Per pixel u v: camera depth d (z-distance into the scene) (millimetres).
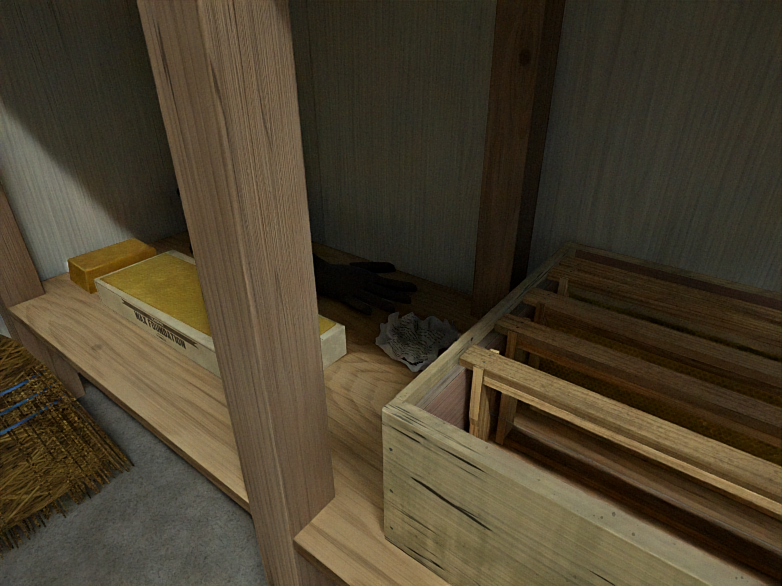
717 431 506
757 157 581
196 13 265
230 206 318
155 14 287
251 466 469
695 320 533
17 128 867
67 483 763
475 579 415
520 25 604
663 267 612
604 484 522
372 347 756
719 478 359
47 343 785
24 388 719
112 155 1004
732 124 583
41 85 876
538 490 331
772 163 574
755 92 559
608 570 319
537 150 689
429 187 881
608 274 611
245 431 445
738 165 595
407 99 837
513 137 665
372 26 822
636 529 306
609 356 468
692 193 636
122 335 788
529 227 753
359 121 918
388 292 857
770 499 343
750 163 587
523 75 625
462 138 803
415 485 414
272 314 371
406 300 837
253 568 700
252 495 497
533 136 663
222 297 372
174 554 719
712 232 640
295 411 428
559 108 694
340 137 962
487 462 352
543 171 743
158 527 757
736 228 622
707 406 416
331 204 1051
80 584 683
